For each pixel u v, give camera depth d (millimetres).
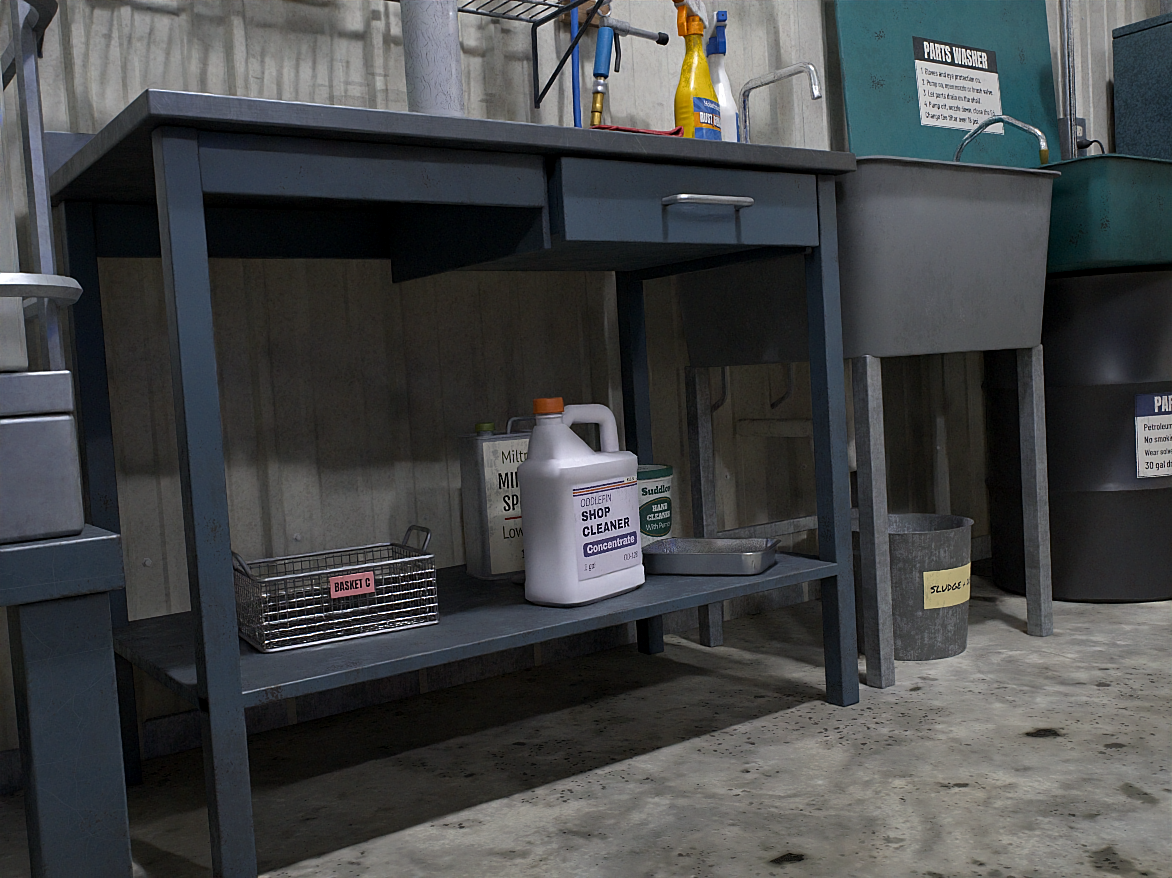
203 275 1242
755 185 1711
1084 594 2485
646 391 2257
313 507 1985
